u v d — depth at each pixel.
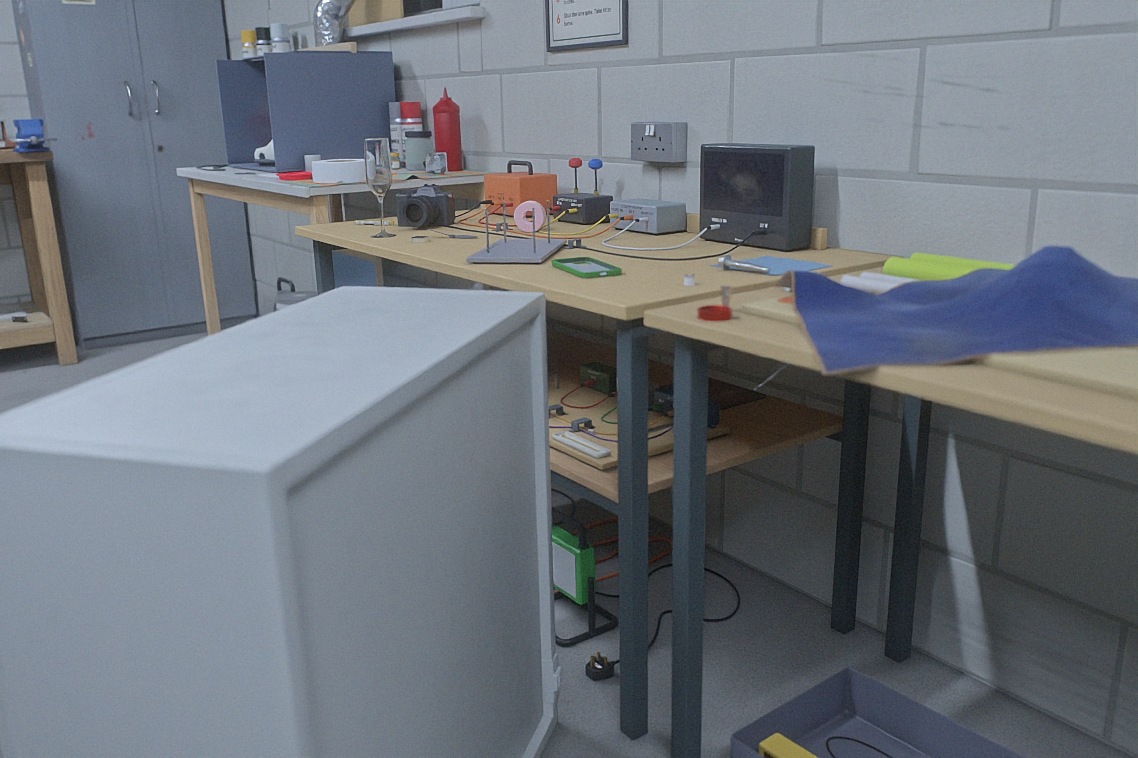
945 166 1.650
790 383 2.030
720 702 1.735
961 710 1.695
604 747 1.623
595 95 2.381
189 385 1.033
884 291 1.395
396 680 1.089
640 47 2.218
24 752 0.964
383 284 3.583
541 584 1.599
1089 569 1.571
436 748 1.213
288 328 1.287
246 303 4.770
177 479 0.813
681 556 1.438
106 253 4.351
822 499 2.017
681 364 1.360
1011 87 1.533
